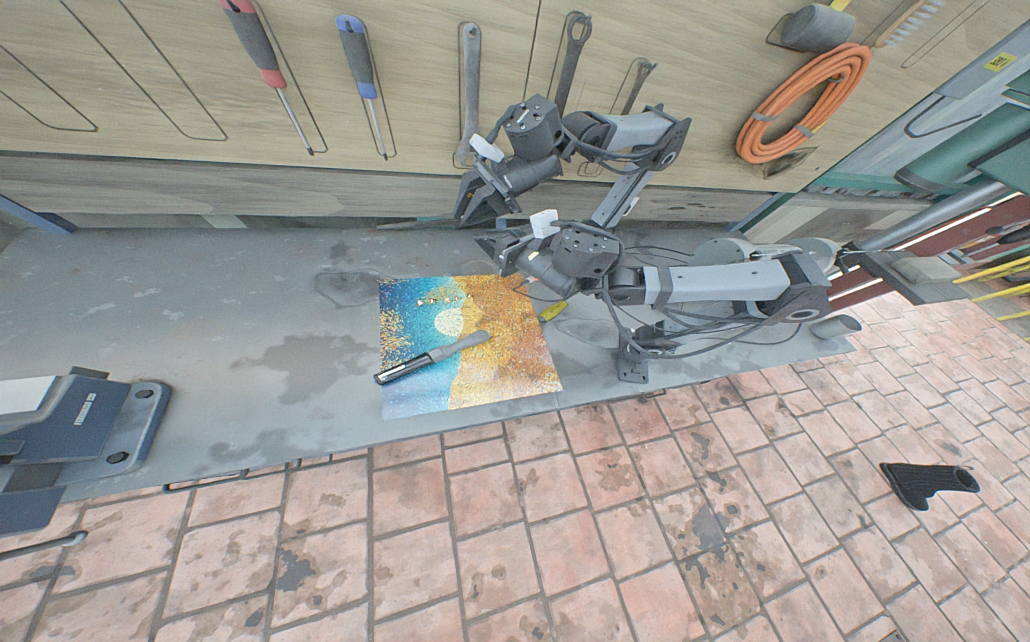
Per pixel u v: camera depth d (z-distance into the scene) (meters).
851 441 1.674
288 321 0.615
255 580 0.926
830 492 1.472
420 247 0.810
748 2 0.471
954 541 1.452
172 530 0.953
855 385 1.937
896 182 1.336
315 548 0.994
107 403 0.443
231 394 0.518
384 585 0.975
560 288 0.419
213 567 0.924
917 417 1.881
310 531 1.016
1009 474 1.761
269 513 1.022
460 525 1.106
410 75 0.475
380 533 1.048
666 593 1.110
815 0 0.486
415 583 0.992
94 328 0.536
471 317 0.706
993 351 2.489
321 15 0.393
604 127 0.442
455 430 1.172
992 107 1.081
